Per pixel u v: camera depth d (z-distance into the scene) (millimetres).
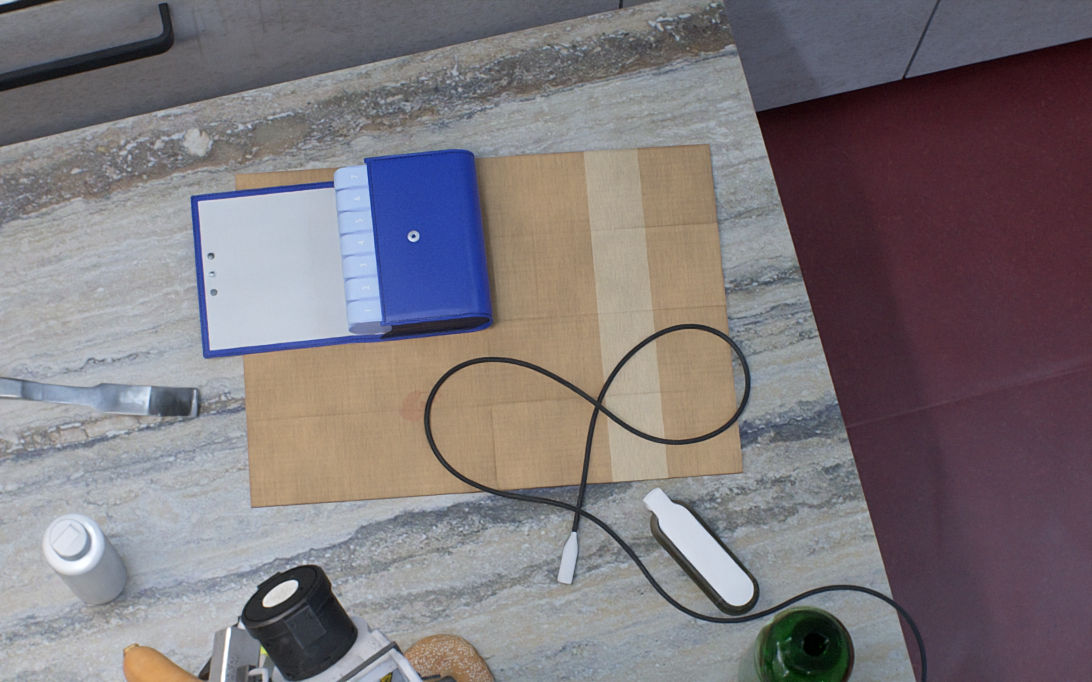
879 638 2078
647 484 2106
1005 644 2882
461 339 2130
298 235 2147
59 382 2110
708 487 2108
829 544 2098
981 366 2973
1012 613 2892
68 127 2447
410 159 2121
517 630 2068
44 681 2040
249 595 2067
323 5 2327
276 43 2384
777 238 2171
